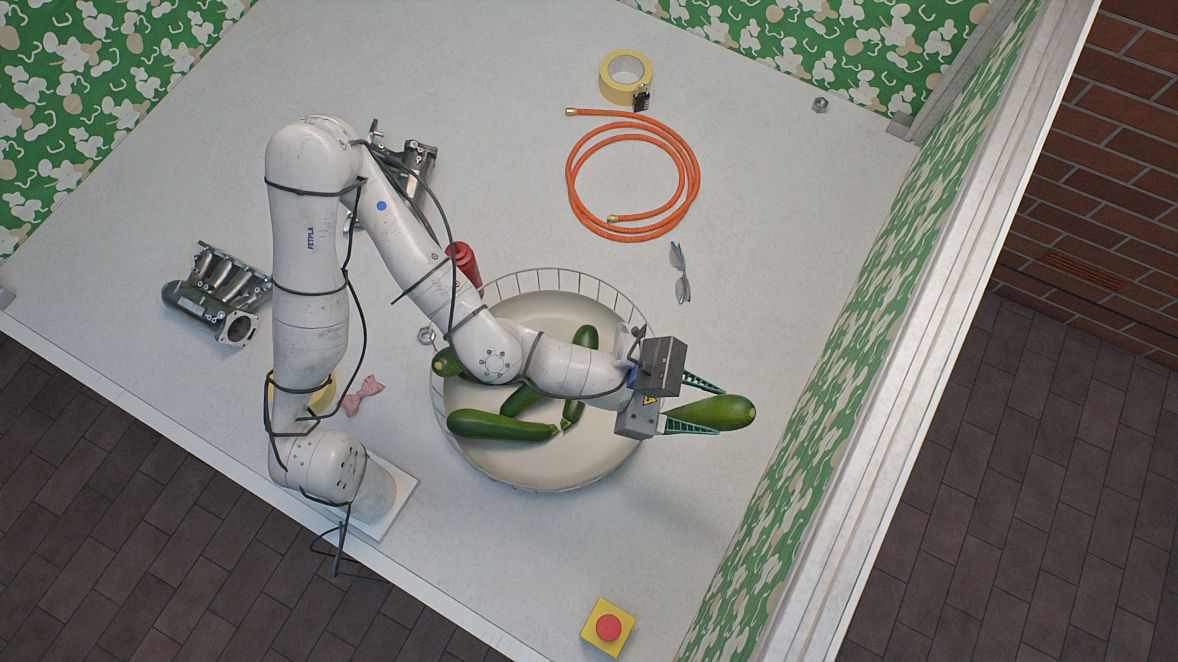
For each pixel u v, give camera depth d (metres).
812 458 0.950
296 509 1.287
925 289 0.639
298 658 1.853
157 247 1.477
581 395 0.940
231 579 1.923
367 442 1.328
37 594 1.909
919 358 0.624
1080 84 1.525
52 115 1.409
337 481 0.983
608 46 1.670
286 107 1.606
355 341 1.401
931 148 1.381
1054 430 2.073
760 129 1.585
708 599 1.173
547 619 1.217
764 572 0.875
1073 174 1.723
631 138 1.566
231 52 1.663
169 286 1.374
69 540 1.960
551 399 1.354
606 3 1.718
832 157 1.558
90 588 1.915
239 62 1.652
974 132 1.036
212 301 1.358
